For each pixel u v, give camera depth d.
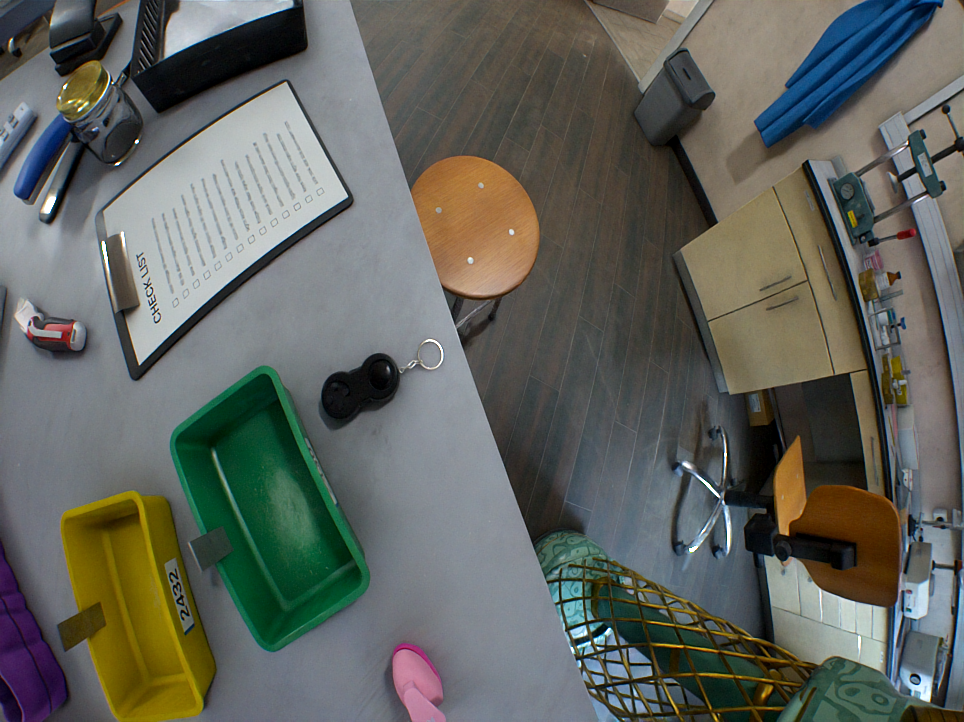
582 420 1.260
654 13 2.168
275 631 0.204
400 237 0.336
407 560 0.282
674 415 1.420
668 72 1.415
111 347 0.214
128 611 0.174
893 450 0.714
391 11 1.369
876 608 0.738
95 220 0.216
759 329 1.195
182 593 0.192
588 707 0.302
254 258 0.280
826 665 0.294
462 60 1.429
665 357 1.460
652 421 1.370
